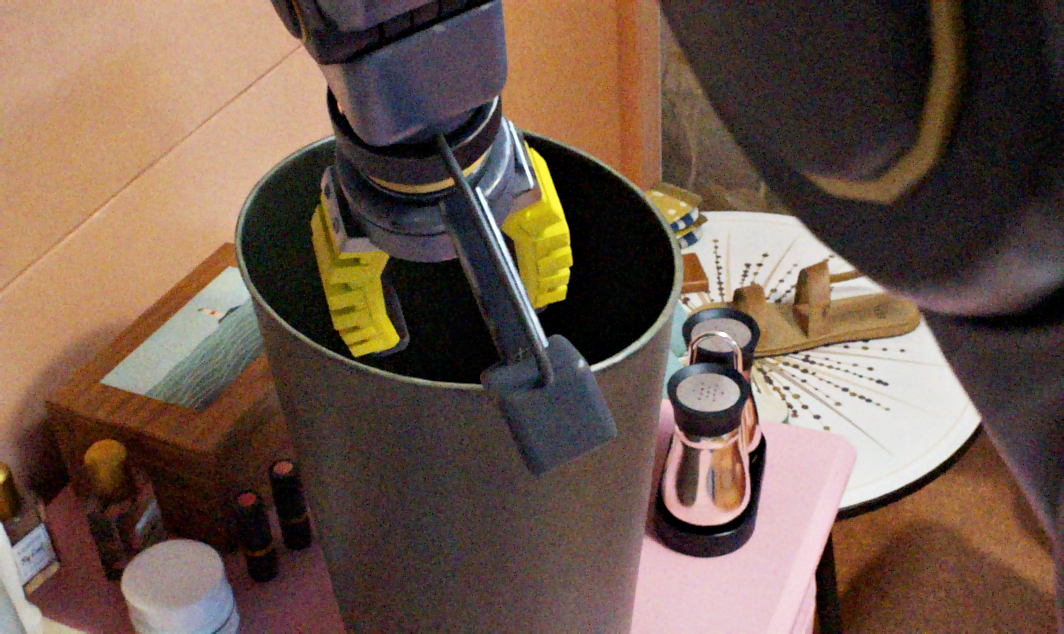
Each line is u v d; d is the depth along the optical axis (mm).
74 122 998
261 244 764
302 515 951
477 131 374
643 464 714
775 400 1517
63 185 1000
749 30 75
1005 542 2016
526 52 1817
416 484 667
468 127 384
